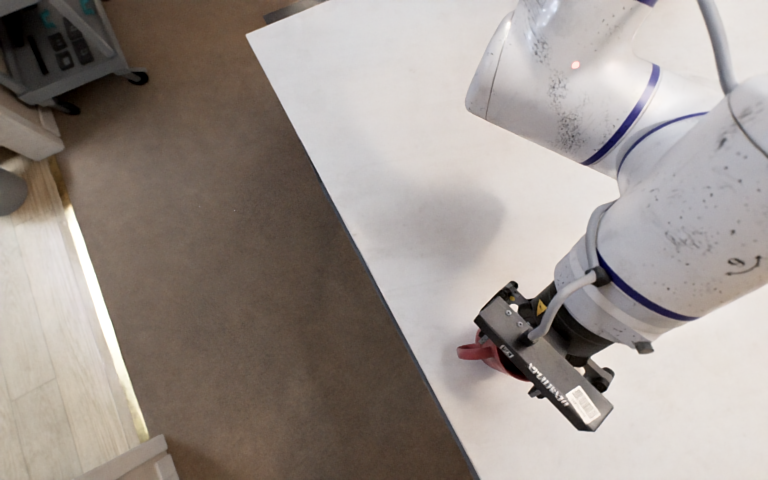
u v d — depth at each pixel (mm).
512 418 486
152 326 1367
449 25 672
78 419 1277
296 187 1528
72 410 1285
